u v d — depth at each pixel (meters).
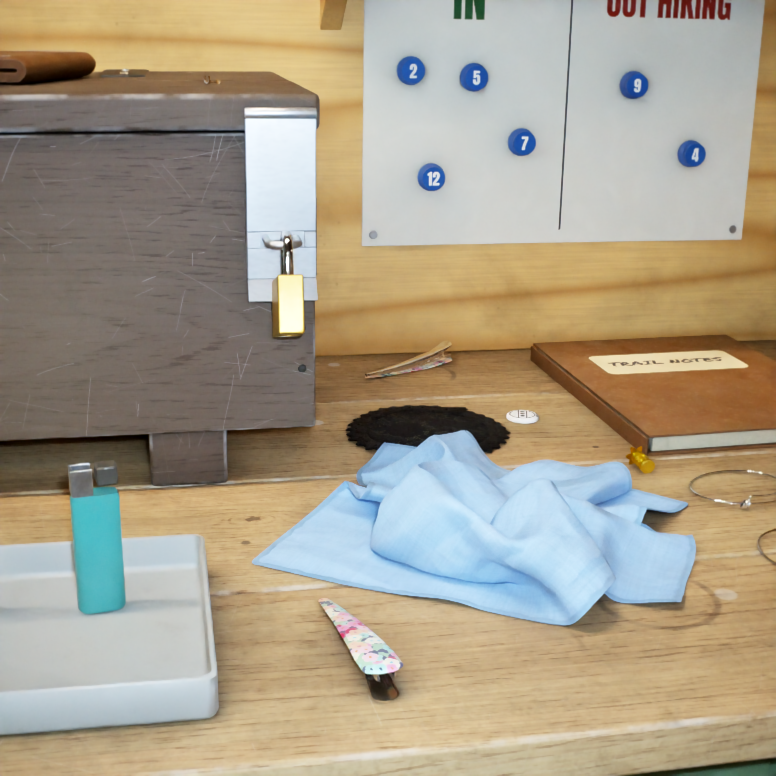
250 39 0.961
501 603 0.617
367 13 0.970
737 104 1.052
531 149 1.018
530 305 1.077
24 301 0.700
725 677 0.552
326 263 1.030
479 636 0.586
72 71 0.801
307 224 0.709
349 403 0.932
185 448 0.757
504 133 1.022
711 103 1.048
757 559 0.673
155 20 0.943
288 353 0.740
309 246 0.714
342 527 0.705
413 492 0.644
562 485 0.746
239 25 0.956
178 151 0.690
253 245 0.707
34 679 0.535
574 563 0.592
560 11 0.998
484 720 0.516
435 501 0.633
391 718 0.516
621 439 0.862
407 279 1.048
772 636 0.589
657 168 1.057
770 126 1.067
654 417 0.862
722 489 0.773
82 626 0.583
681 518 0.728
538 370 1.026
